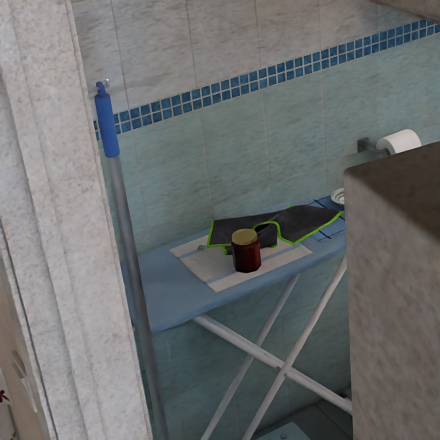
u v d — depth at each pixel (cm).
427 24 269.1
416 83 276.3
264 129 253.5
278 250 238.5
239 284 226.6
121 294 142.3
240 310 276.3
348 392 314.5
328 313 297.1
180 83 233.6
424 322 22.4
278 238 243.8
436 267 21.1
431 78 278.7
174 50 228.8
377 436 27.3
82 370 142.0
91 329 141.2
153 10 221.4
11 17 115.2
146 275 234.4
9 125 120.8
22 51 117.7
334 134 267.5
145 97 229.9
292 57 248.5
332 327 300.8
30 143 122.1
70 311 136.4
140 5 219.1
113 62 221.5
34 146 122.6
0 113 119.5
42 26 117.8
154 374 172.2
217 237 246.6
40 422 150.8
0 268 133.9
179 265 237.0
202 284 228.2
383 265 23.7
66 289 134.4
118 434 152.9
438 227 21.3
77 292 137.1
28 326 135.8
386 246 23.2
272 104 251.4
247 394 292.7
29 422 173.0
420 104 280.7
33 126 121.4
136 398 151.7
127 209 154.3
